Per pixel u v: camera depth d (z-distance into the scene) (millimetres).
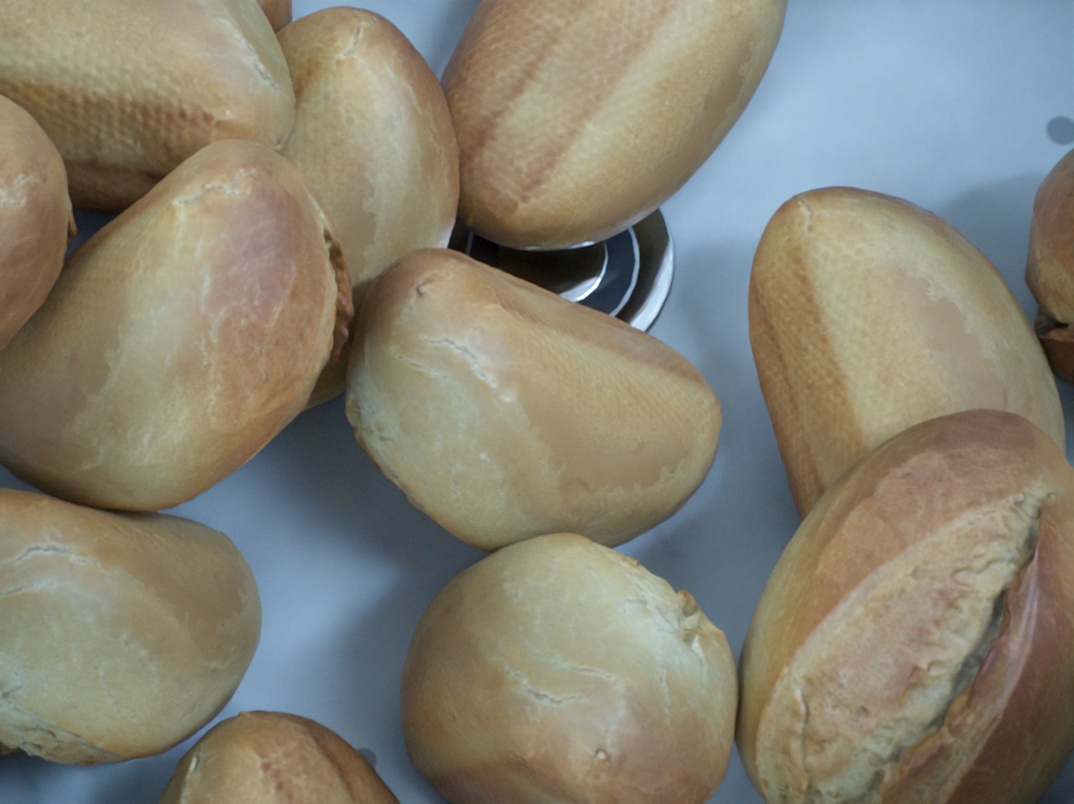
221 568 600
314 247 514
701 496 674
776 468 677
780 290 623
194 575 573
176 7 552
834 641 525
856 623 521
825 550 531
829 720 529
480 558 666
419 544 667
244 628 594
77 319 520
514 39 644
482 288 560
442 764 591
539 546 554
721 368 688
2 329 499
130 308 502
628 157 646
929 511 521
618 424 590
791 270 618
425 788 642
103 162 572
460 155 649
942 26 731
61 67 552
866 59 727
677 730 514
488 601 537
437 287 555
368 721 648
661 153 651
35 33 550
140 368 504
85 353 517
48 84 555
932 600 514
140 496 545
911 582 516
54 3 550
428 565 665
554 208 646
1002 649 509
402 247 610
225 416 515
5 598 514
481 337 550
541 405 560
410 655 601
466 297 554
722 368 688
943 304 597
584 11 636
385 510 671
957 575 514
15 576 514
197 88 553
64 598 518
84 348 517
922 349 594
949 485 523
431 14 731
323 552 666
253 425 523
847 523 530
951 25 732
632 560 560
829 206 615
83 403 521
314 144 600
